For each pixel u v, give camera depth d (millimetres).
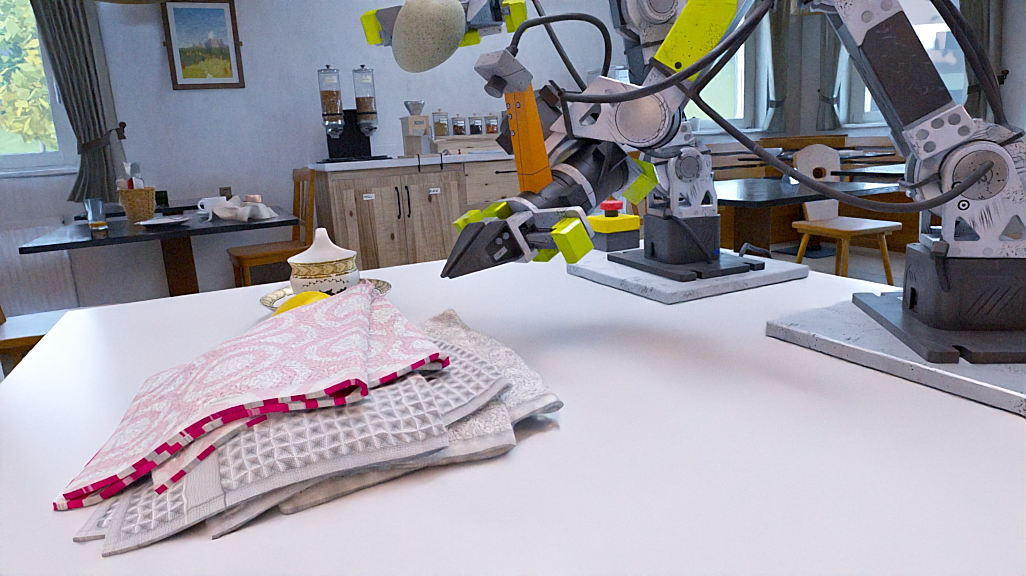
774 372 489
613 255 883
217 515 320
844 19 478
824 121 5634
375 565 287
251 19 3753
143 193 2344
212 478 330
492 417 388
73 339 693
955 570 259
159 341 667
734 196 2039
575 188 551
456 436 377
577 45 4753
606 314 678
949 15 501
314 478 338
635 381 488
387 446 354
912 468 340
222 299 853
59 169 3420
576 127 555
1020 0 4154
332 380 369
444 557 290
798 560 273
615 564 279
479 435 379
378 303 519
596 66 4856
